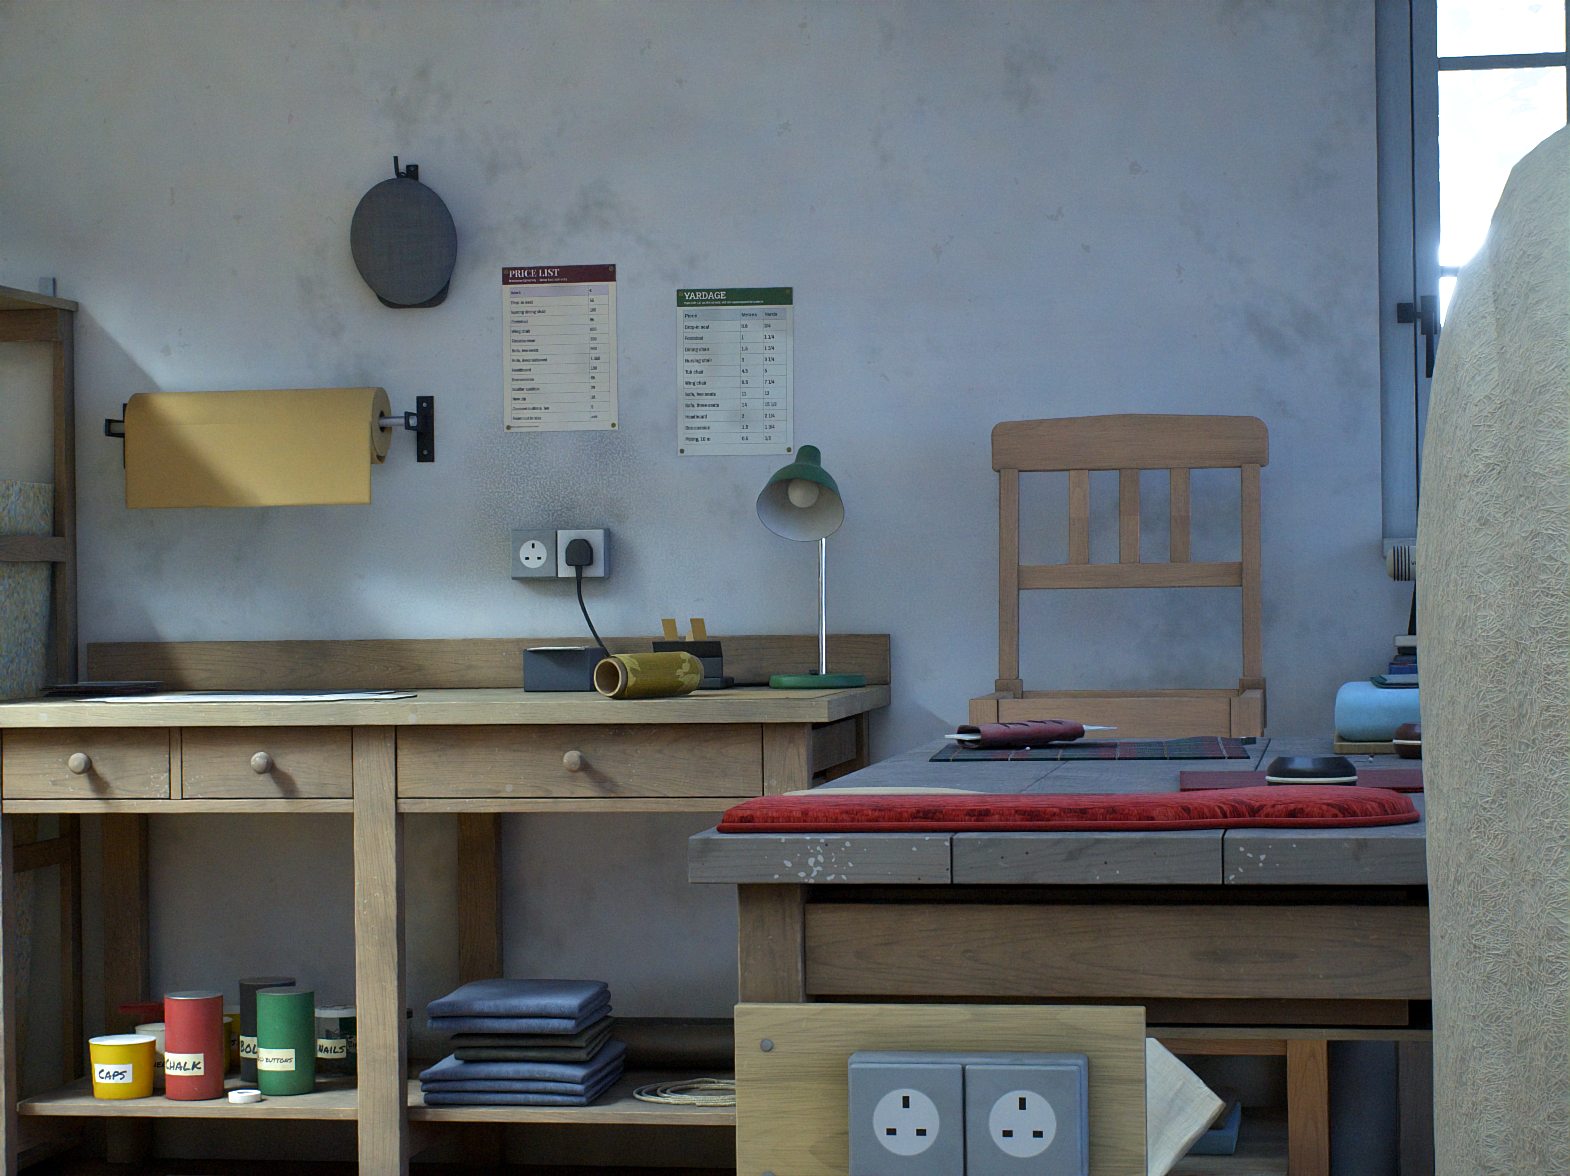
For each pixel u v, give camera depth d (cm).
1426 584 77.1
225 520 597.0
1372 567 561.2
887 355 575.7
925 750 366.8
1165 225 567.3
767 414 579.3
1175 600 567.1
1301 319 563.2
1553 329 70.1
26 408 603.6
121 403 600.4
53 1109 537.3
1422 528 78.4
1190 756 341.0
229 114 596.7
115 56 600.5
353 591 592.8
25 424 603.6
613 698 517.2
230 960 596.9
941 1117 239.7
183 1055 537.9
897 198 575.4
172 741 528.7
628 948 584.0
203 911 597.8
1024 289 571.5
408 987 591.1
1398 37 586.8
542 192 586.5
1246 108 564.8
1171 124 567.0
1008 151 572.0
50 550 589.8
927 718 574.6
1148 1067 488.6
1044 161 570.9
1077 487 550.6
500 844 585.7
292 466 577.0
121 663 598.1
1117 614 568.8
